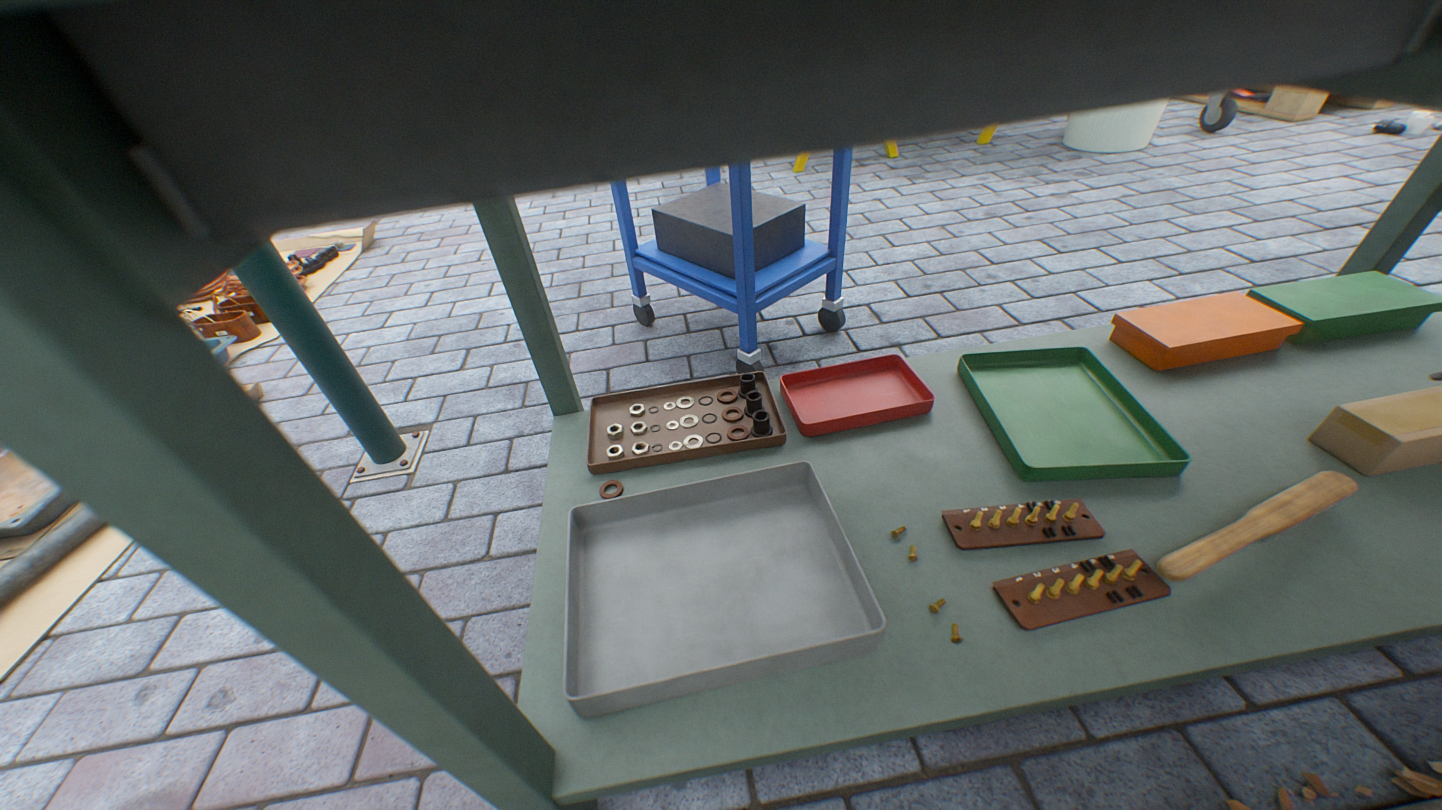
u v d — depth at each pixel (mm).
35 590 943
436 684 316
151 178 170
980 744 622
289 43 154
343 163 175
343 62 158
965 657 527
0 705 789
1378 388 747
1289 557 572
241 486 203
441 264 1936
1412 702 612
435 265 1934
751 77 175
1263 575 560
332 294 1833
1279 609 531
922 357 912
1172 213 1641
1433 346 801
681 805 608
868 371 888
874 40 173
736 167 885
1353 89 223
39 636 867
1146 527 617
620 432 820
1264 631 517
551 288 1691
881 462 737
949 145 2411
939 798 588
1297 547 579
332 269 1994
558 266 1814
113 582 947
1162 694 644
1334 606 528
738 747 487
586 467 790
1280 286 879
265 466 216
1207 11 181
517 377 1318
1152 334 815
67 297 155
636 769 482
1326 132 2041
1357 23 191
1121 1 176
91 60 150
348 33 154
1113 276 1394
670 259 1237
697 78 173
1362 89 220
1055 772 595
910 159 2307
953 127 194
